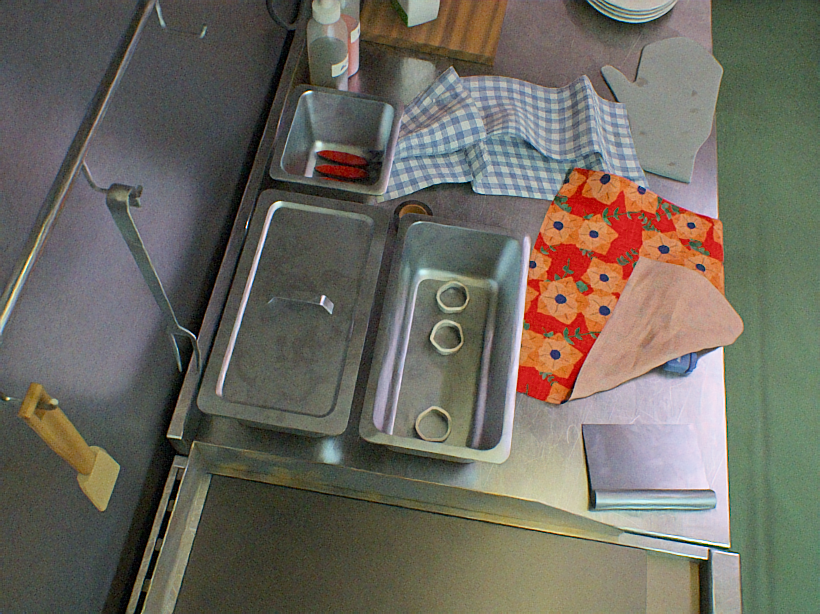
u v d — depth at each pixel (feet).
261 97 3.874
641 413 3.384
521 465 3.247
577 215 3.851
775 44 8.764
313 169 3.908
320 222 3.383
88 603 2.686
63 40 1.904
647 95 4.232
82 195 2.139
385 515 3.120
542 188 3.918
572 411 3.372
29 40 1.758
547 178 3.949
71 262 2.140
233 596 2.947
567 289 3.654
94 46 2.066
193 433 3.193
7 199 1.775
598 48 4.414
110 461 2.095
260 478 3.171
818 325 7.080
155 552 3.054
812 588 5.979
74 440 1.831
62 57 1.913
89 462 1.952
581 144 3.900
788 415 6.647
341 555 3.038
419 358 3.450
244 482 3.153
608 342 3.525
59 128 1.955
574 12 4.542
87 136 1.765
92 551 2.643
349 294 3.223
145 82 2.435
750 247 7.446
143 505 3.101
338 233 3.361
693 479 3.226
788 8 9.055
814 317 7.117
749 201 7.705
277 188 3.845
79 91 2.026
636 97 4.221
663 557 3.190
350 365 3.056
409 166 3.914
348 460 3.218
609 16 4.455
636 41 4.456
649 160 4.018
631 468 3.239
